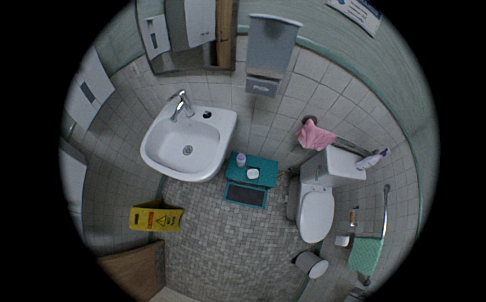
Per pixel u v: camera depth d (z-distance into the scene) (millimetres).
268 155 916
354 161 517
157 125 469
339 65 200
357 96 257
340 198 863
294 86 340
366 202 503
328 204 687
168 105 521
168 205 945
